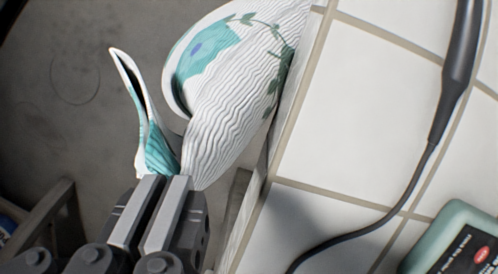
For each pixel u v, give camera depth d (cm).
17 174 127.1
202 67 20.8
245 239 22.2
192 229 9.6
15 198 133.2
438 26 15.7
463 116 17.6
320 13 17.8
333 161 19.5
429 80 17.0
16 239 86.3
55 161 122.1
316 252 21.7
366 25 16.2
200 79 19.8
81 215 131.9
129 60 19.5
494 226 18.0
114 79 107.0
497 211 20.3
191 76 21.0
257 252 22.6
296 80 19.8
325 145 19.1
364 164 19.4
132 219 9.5
